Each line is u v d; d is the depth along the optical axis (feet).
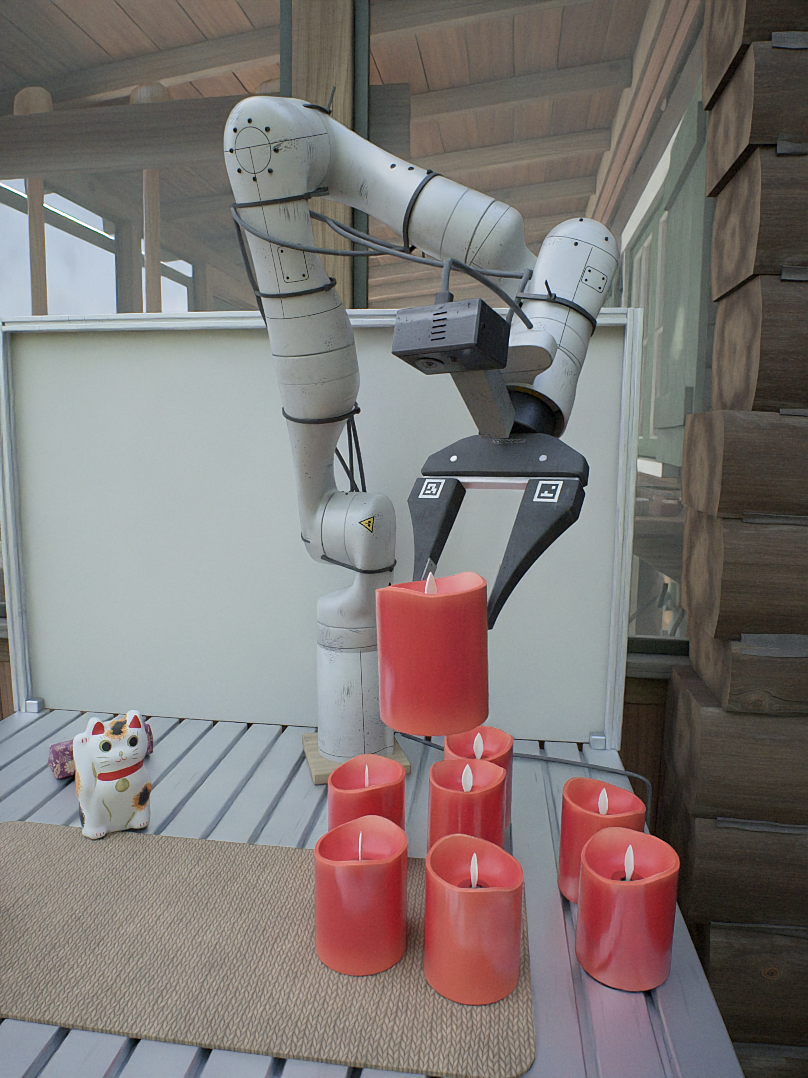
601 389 2.929
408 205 2.099
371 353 3.023
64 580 3.336
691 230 4.917
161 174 10.337
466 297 20.510
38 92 3.966
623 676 3.009
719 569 2.671
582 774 2.837
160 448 3.192
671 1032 1.569
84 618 3.349
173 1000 1.635
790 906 2.769
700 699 2.845
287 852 2.255
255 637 3.256
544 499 1.636
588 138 10.368
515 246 2.110
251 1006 1.624
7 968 1.715
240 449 3.147
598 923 1.713
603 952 1.709
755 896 2.779
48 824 2.382
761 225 2.462
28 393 3.234
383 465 3.080
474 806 2.076
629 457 2.902
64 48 6.978
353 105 3.279
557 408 1.944
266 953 1.800
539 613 3.083
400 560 3.127
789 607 2.616
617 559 2.948
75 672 3.393
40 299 4.130
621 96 9.300
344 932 1.712
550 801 2.697
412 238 2.169
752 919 2.821
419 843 2.339
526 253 2.199
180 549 3.244
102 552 3.293
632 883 1.660
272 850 2.265
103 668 3.372
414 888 2.080
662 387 6.068
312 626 3.216
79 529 3.292
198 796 2.624
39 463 3.273
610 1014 1.624
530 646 3.107
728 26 2.592
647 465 6.805
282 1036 1.540
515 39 7.751
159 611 3.297
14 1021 1.567
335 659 2.760
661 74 6.899
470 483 1.808
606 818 1.951
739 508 2.616
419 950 1.820
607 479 2.974
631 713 3.423
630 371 2.843
